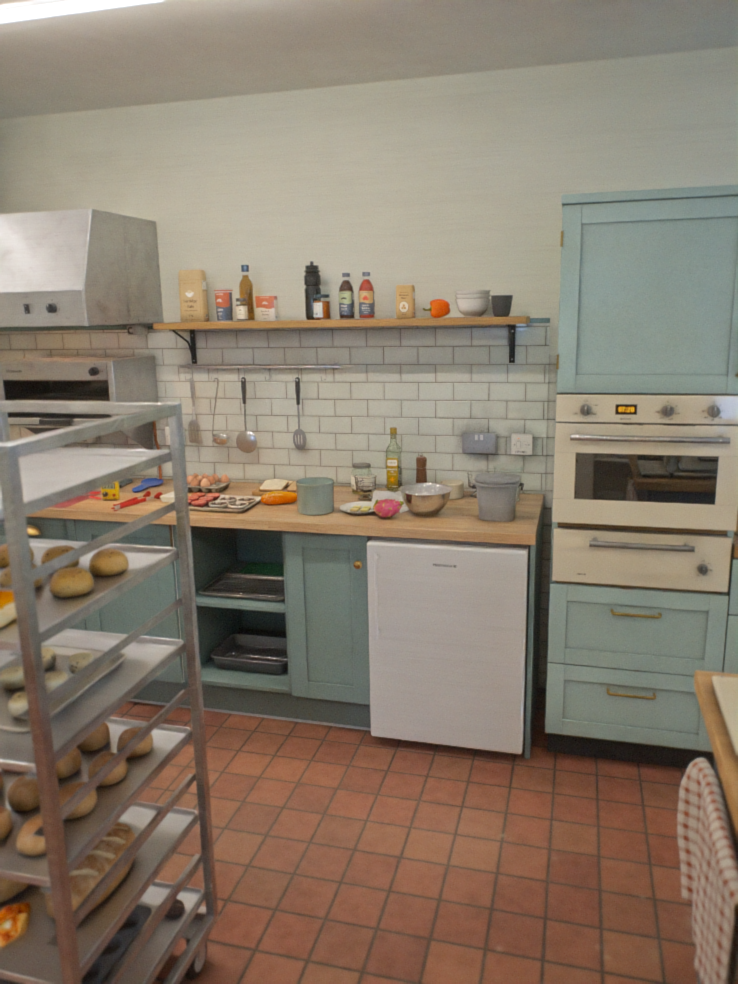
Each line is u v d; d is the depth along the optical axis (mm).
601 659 2853
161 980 2051
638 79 2944
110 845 1787
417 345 3371
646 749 2957
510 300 3043
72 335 3799
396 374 3423
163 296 3639
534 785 2851
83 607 1505
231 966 2090
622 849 2507
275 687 3276
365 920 2238
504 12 2463
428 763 3003
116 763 1637
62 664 1836
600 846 2523
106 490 3408
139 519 1687
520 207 3150
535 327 3228
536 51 2847
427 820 2669
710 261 2483
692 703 2808
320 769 2979
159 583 3284
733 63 2854
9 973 1536
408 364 3400
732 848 1367
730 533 2661
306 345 3501
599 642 2848
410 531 2899
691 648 2766
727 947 1302
